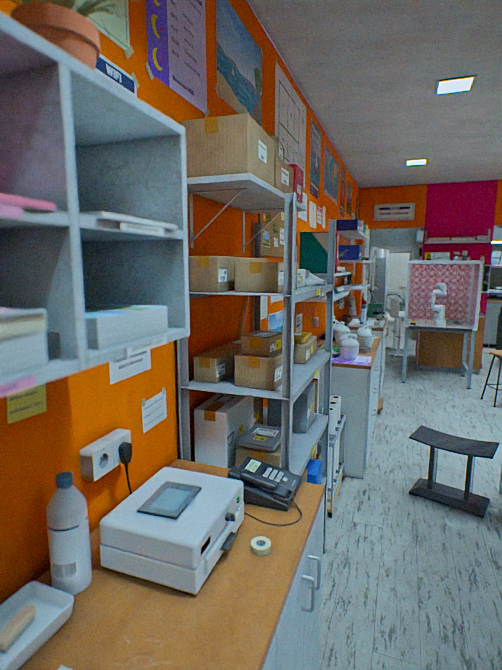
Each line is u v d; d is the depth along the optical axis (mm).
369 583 2171
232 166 1401
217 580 982
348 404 3181
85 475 1126
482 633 1877
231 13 1863
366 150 4672
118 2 1162
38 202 530
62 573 920
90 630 848
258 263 1491
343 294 3654
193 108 1594
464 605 2032
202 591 949
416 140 4296
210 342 1855
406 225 6773
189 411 1704
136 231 725
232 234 2020
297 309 3360
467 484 2822
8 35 490
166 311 872
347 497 2976
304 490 1376
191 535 942
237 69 1960
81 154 947
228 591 949
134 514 1021
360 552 2406
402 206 6742
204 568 966
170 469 1246
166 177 883
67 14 672
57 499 910
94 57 737
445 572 2250
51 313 625
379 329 4893
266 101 2374
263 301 2524
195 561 919
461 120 3702
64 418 1063
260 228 2257
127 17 1202
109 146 919
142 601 921
